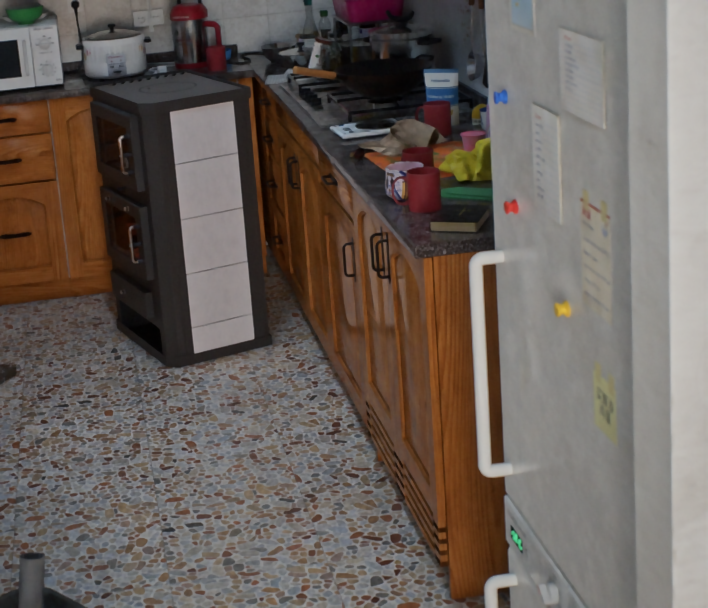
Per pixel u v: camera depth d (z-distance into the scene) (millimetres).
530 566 2223
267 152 5792
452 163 3712
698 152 1391
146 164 4909
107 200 5287
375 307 3839
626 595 1798
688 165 1393
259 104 5879
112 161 5317
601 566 1882
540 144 1916
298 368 4956
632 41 1446
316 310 4955
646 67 1418
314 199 4693
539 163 1930
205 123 4932
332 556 3655
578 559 1977
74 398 4880
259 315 5171
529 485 2177
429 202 3413
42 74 5758
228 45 6218
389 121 4408
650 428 1520
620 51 1607
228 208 5034
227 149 4986
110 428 4598
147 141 4883
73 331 5564
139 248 5050
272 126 5525
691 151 1390
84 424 4651
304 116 4717
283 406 4640
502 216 2154
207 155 4959
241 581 3576
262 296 5160
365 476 4086
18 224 5835
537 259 2005
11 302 5978
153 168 4903
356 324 4141
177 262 4993
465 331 3230
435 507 3355
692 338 1440
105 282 5998
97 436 4546
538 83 1910
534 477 2145
